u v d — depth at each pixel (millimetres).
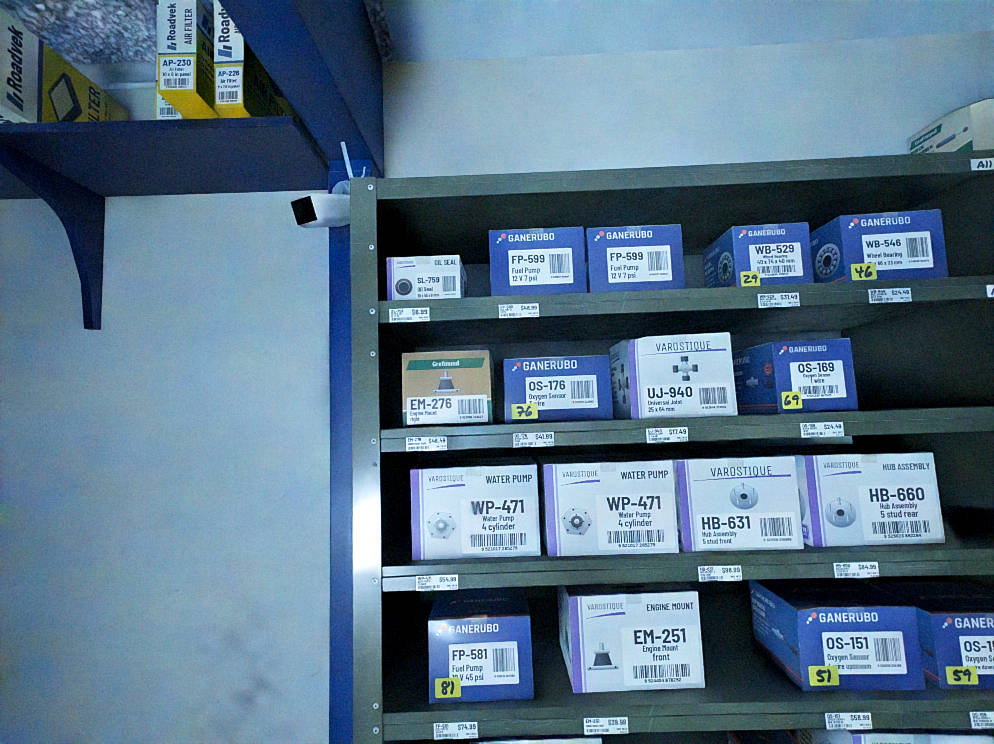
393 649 724
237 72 791
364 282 644
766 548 627
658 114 1044
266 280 1018
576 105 1048
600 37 1020
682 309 639
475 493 642
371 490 618
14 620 959
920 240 665
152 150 868
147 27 970
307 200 790
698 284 1004
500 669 617
